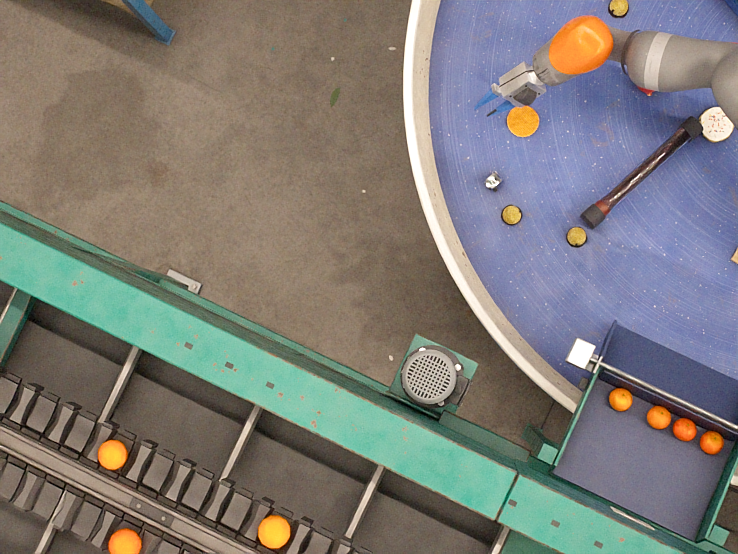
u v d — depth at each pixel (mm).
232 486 3200
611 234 3719
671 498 3421
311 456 3190
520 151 3752
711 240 3696
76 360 3248
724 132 3692
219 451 3208
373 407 2893
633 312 3702
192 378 3223
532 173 3745
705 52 3269
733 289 3684
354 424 2894
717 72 3202
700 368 3633
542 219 3736
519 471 2936
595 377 3416
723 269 3689
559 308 3718
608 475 3433
